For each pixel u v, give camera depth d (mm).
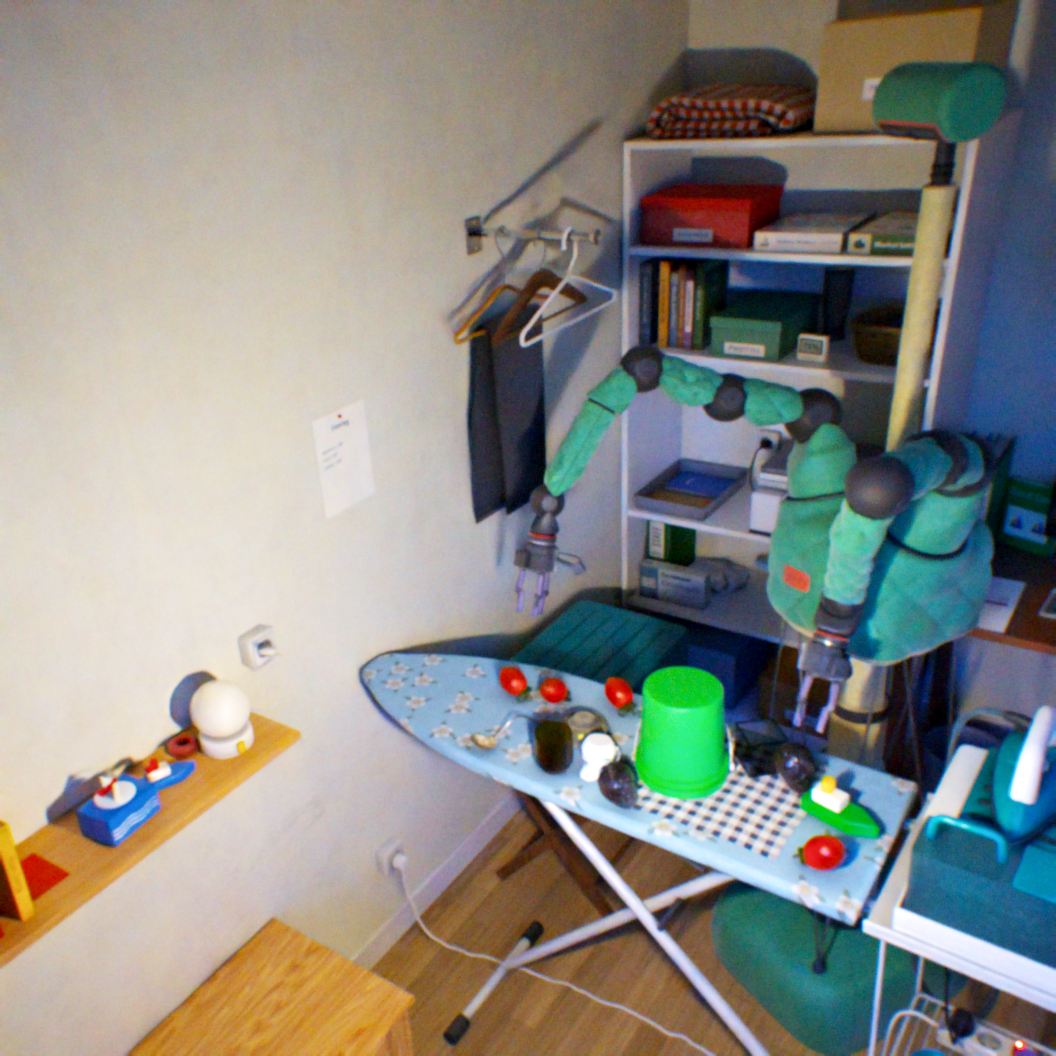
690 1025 2691
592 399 2281
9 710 1825
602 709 2338
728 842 1953
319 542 2366
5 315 1669
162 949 2252
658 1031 2681
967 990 2747
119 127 1761
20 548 1773
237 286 2022
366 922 2857
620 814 2035
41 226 1687
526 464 2804
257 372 2108
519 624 3185
